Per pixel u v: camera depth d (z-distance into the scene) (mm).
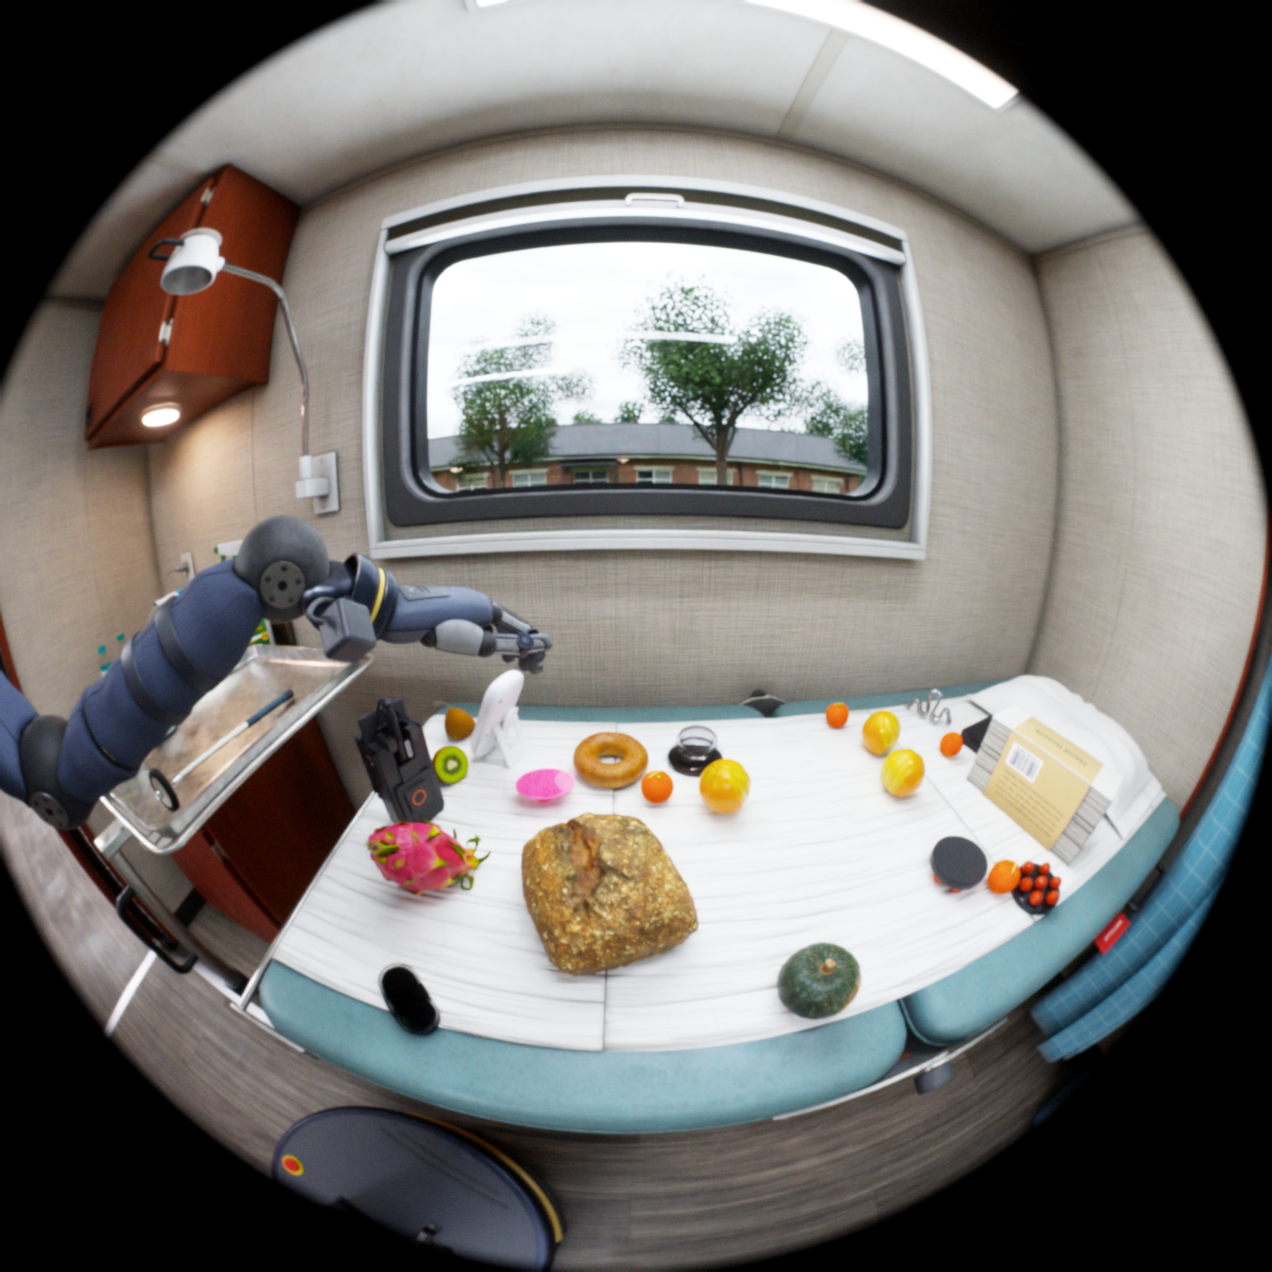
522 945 280
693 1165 247
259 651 566
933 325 513
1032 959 138
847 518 653
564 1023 207
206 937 525
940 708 611
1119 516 396
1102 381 333
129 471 524
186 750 291
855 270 521
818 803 446
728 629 736
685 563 698
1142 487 304
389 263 498
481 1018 202
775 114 299
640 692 780
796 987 196
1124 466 347
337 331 547
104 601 485
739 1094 136
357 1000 187
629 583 712
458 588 335
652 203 446
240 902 494
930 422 552
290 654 564
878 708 642
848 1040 158
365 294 524
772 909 308
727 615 727
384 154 349
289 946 209
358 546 695
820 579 701
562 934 250
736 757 553
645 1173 235
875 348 579
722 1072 158
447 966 246
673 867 315
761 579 704
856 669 759
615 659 758
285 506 665
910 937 233
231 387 516
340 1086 311
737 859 377
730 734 609
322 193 390
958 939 207
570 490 691
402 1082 128
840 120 258
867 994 193
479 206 444
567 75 234
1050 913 170
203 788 222
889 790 424
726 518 672
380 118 233
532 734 619
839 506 647
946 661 752
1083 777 223
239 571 178
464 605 311
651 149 417
